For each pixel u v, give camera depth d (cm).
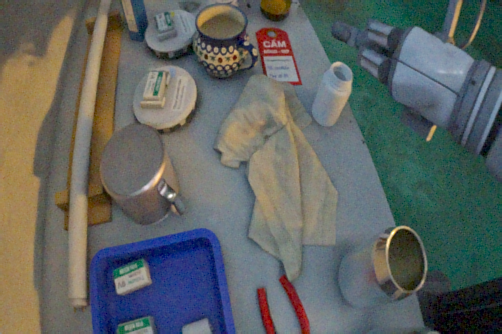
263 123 36.5
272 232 32.2
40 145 32.6
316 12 192.3
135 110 35.9
